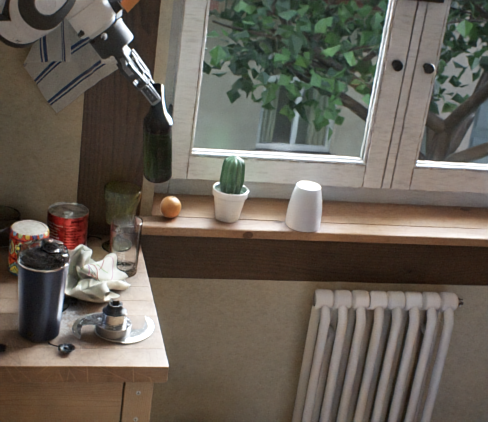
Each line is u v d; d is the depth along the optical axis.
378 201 2.643
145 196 2.359
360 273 2.561
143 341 1.968
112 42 1.944
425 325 2.606
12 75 2.181
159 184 2.500
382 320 2.483
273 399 2.669
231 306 2.527
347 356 2.597
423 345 2.542
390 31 2.417
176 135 2.414
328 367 2.662
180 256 2.439
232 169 2.354
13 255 2.124
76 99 2.231
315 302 2.494
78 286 2.058
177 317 2.509
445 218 2.608
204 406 2.634
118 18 1.962
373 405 2.743
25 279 1.858
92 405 1.930
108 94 2.239
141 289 2.159
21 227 2.132
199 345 2.555
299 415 2.639
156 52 2.224
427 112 2.525
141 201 2.362
